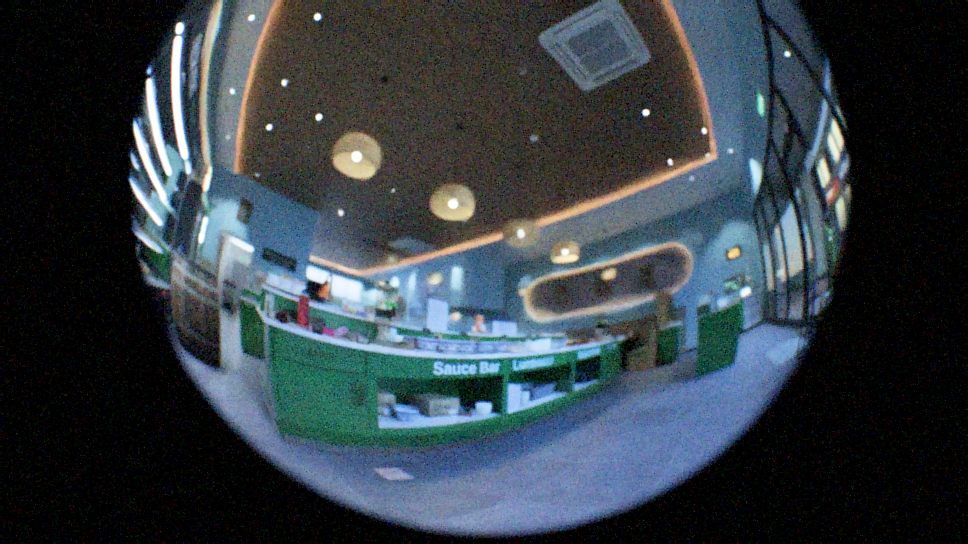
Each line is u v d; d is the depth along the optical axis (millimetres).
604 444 1074
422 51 2796
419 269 9627
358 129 3829
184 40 448
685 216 5754
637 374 3634
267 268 4735
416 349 1905
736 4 1290
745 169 3970
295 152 4236
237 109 3042
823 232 750
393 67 2956
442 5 2323
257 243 4736
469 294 7625
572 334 6515
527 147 4187
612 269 5993
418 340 1809
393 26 2490
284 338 930
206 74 1818
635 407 1779
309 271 10437
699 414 901
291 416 671
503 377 1850
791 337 916
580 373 2875
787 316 1538
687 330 4522
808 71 594
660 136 3844
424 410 1509
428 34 2613
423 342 1796
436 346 1856
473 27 2560
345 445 787
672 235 5837
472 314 9076
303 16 2157
